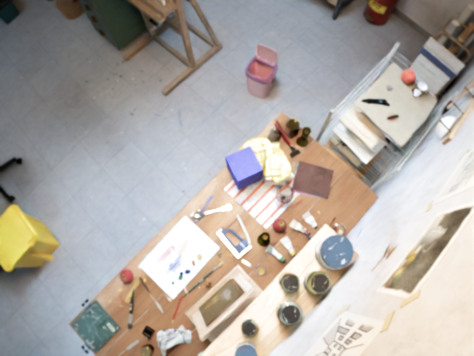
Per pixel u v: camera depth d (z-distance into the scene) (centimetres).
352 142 189.5
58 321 229.1
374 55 280.5
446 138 114.6
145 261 160.6
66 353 223.2
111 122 267.4
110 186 254.0
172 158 258.7
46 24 297.5
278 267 159.8
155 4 197.9
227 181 170.4
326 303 96.8
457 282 42.5
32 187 255.0
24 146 264.2
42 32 295.0
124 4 242.8
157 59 281.6
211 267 160.2
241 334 104.0
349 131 191.2
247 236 161.4
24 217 207.9
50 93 276.3
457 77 261.0
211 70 277.5
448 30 226.6
